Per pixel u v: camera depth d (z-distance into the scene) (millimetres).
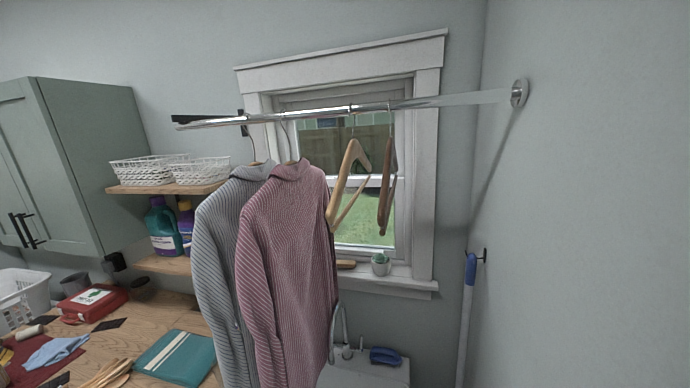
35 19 1115
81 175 901
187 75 970
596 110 272
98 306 1229
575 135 306
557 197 342
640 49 221
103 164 967
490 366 609
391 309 1014
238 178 579
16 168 945
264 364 501
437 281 917
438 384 1057
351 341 1131
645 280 216
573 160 309
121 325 1185
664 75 201
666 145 199
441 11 675
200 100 986
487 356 632
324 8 757
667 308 198
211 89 957
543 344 376
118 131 1017
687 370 184
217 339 518
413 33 709
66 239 1006
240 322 571
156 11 927
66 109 861
